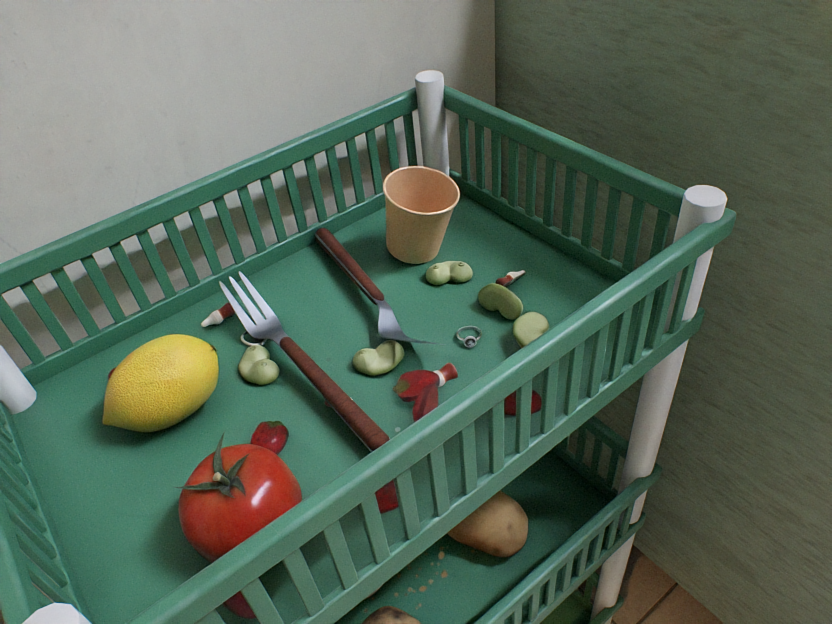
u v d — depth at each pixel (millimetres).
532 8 594
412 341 446
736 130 493
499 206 591
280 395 461
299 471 412
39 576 312
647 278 371
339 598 336
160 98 478
